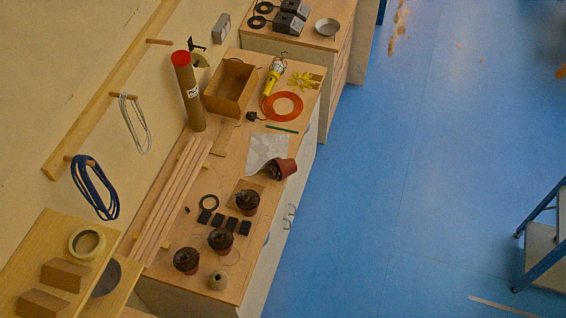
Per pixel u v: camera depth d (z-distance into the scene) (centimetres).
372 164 326.9
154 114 201.1
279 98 243.3
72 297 131.0
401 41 395.2
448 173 321.6
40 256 138.0
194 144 223.3
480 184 316.2
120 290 157.4
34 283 133.5
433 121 347.0
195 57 211.2
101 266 135.8
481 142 335.5
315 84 248.2
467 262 285.9
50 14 149.7
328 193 314.7
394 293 276.2
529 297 273.5
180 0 193.7
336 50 263.4
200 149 221.6
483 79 369.1
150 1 176.1
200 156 219.3
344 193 314.4
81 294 131.4
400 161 327.8
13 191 132.6
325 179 320.9
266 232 201.9
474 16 410.5
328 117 313.8
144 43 175.1
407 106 355.5
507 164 324.7
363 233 297.9
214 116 237.4
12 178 131.0
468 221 301.2
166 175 218.2
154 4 179.3
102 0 161.7
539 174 319.7
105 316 152.7
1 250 134.0
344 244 294.0
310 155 297.2
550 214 302.8
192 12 211.9
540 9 413.4
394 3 422.8
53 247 139.5
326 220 303.5
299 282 281.0
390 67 378.7
